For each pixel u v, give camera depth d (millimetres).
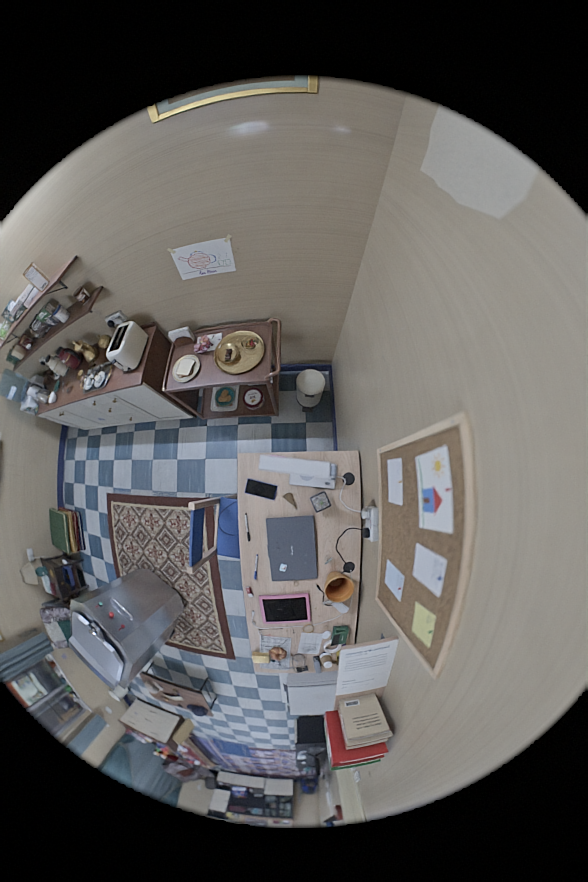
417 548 493
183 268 712
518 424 209
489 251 150
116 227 323
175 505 1737
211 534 1708
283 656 865
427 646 332
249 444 1824
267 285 929
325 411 1869
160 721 902
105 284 603
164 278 738
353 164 245
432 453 452
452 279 277
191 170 215
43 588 935
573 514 98
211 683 1424
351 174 294
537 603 113
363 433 1039
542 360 141
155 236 472
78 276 446
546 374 140
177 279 772
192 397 1755
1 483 681
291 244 671
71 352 861
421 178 161
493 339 229
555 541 120
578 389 89
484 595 233
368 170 261
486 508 279
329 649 903
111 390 996
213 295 950
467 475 322
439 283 323
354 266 788
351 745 217
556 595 85
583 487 87
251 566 980
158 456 1802
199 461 1800
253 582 967
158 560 1657
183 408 1597
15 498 877
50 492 1485
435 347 409
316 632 924
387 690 436
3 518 633
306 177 326
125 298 768
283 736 1218
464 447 332
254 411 1734
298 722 1210
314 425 1851
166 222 422
